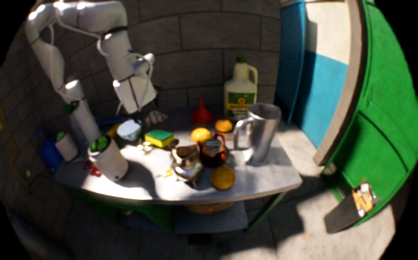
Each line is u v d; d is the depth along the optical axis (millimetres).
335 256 389
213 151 414
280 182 355
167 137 497
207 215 908
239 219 858
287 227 852
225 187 349
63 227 650
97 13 118
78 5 87
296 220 880
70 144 443
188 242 865
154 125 645
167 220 776
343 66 805
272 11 429
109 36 196
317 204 936
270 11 431
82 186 348
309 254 563
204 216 902
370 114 480
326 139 1160
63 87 321
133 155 485
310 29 1101
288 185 342
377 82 322
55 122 736
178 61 610
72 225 750
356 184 649
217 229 812
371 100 445
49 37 271
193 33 524
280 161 420
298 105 1924
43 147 607
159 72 637
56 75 236
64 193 896
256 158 415
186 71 645
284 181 355
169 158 468
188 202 351
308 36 1210
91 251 603
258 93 732
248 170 406
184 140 542
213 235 909
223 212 919
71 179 365
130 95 313
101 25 146
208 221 868
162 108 771
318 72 1282
